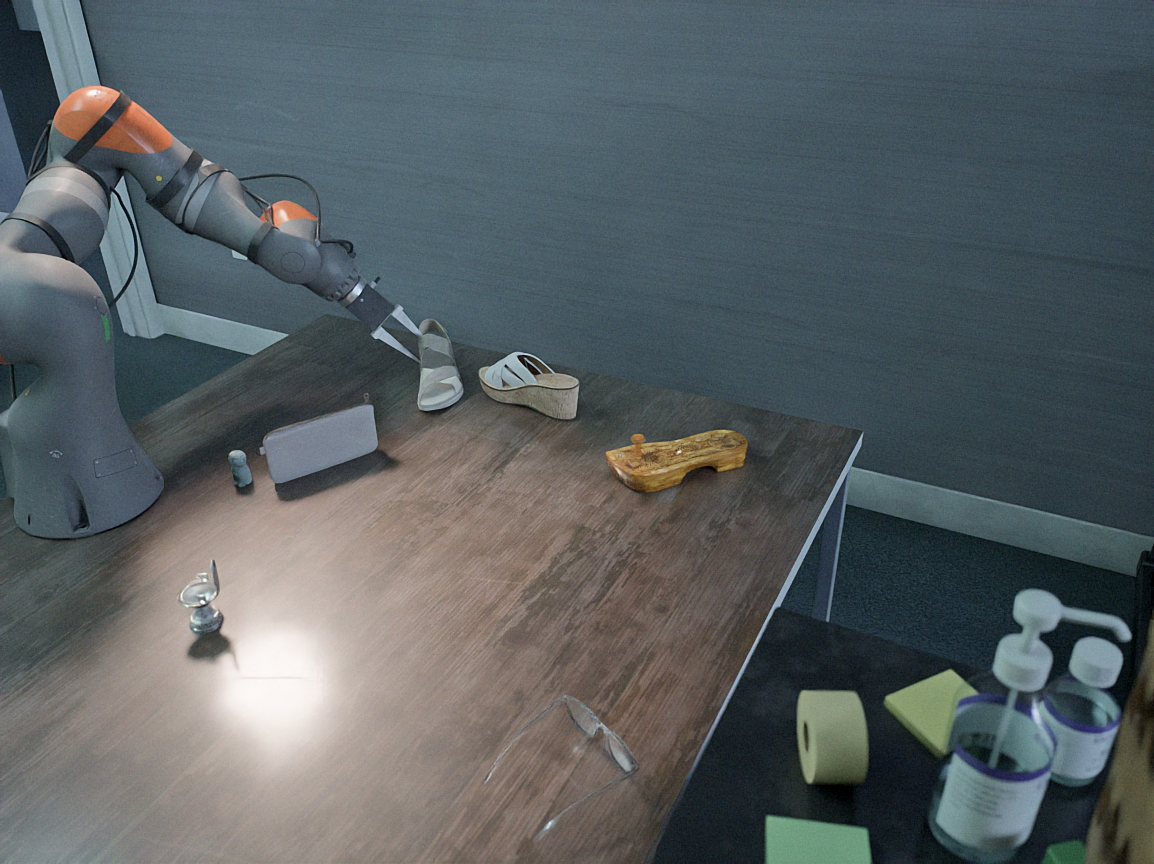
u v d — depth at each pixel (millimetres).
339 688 1327
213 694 1326
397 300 3478
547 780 1188
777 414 1920
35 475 1607
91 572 1558
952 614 2553
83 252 1663
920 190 2465
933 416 2730
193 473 1797
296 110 3291
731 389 2994
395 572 1534
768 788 813
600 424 1907
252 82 3324
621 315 3057
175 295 4047
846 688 905
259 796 1181
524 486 1729
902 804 796
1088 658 758
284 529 1641
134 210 3918
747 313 2848
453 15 2851
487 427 1909
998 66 2256
